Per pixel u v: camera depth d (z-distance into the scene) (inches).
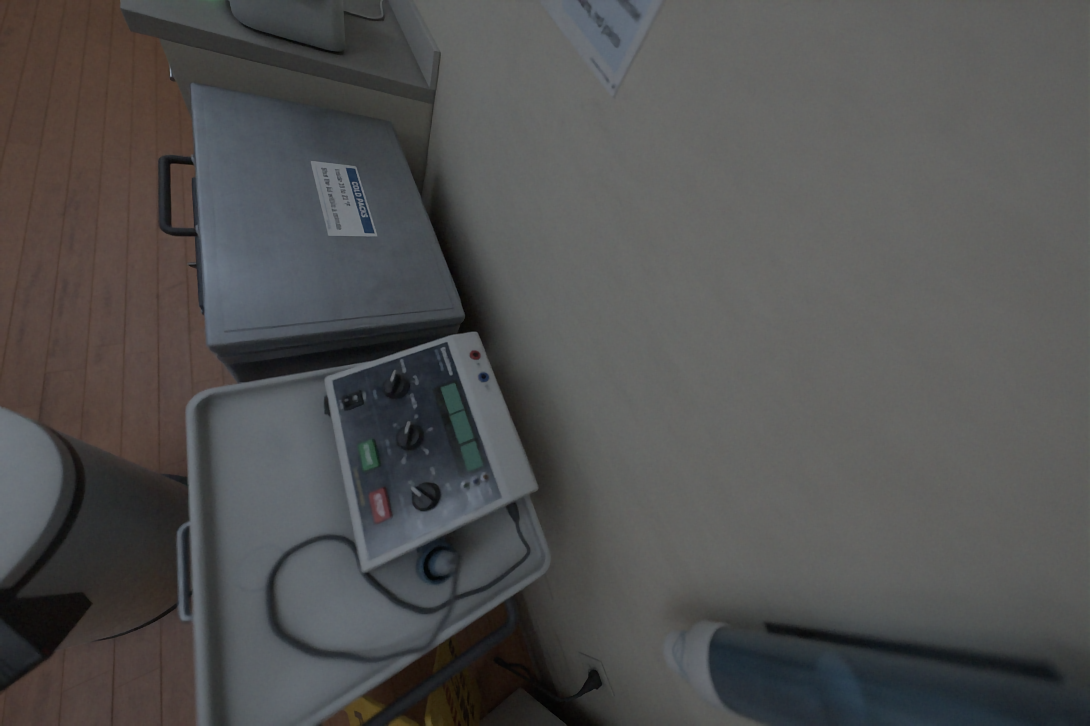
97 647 31.39
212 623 15.65
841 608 13.98
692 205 16.29
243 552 17.34
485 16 28.34
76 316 42.58
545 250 27.00
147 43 68.57
